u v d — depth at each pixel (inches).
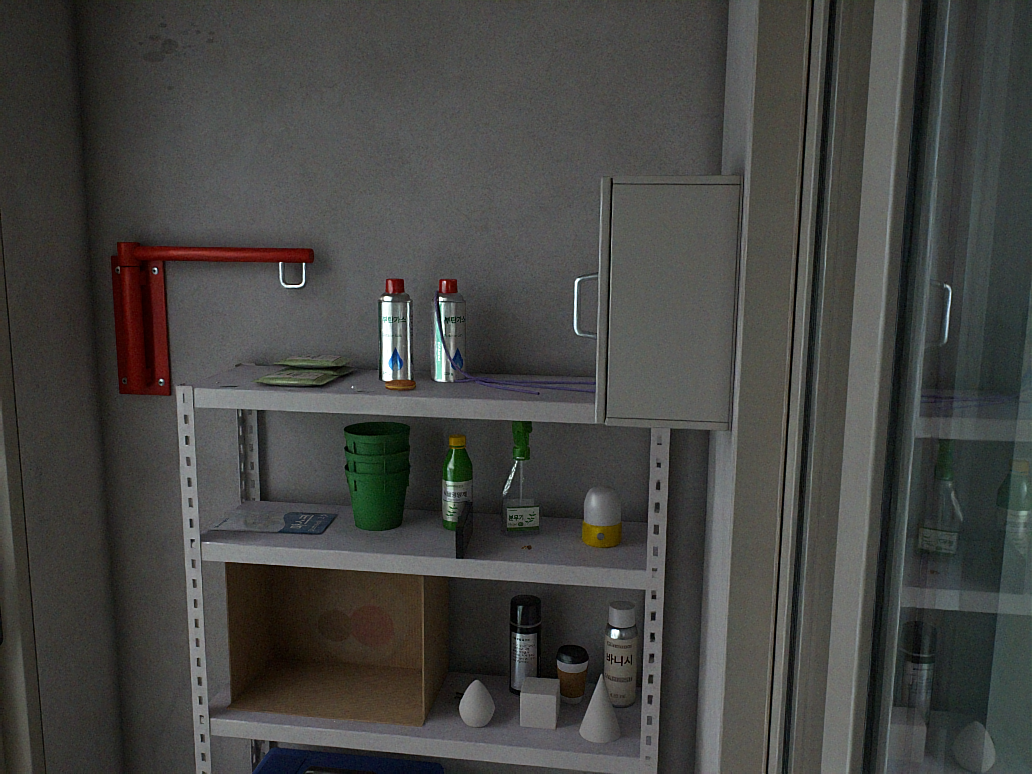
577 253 76.80
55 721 80.67
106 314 83.89
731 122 63.06
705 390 52.36
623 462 79.13
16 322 74.01
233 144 79.57
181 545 86.60
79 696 83.91
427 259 78.73
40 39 75.60
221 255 79.31
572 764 71.65
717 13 72.19
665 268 51.58
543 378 76.61
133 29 79.21
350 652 84.62
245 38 77.92
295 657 85.53
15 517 74.84
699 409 52.59
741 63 55.52
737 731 51.78
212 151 79.95
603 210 51.56
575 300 53.62
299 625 84.93
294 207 79.69
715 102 73.28
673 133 74.13
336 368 76.45
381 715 76.06
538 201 76.57
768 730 51.51
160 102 79.91
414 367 80.46
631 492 79.45
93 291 83.70
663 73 73.50
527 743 72.55
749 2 51.03
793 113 46.06
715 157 73.96
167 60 79.21
